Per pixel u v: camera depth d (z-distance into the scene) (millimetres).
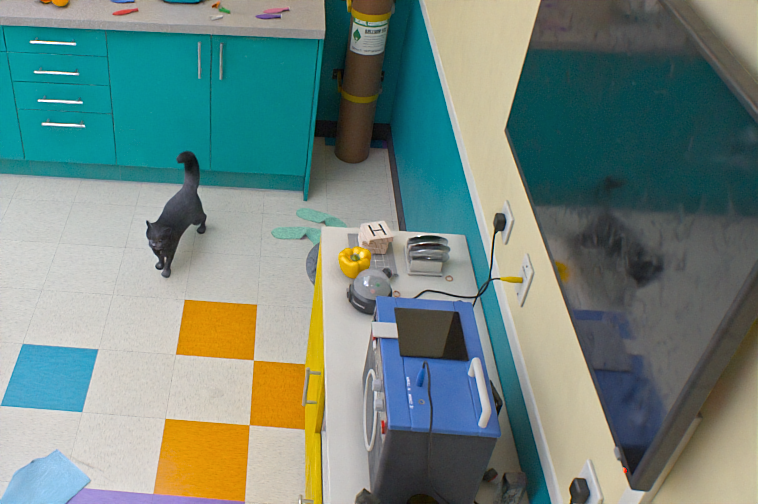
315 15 3407
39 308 3341
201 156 3796
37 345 3183
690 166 1065
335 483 1846
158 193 3952
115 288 3434
